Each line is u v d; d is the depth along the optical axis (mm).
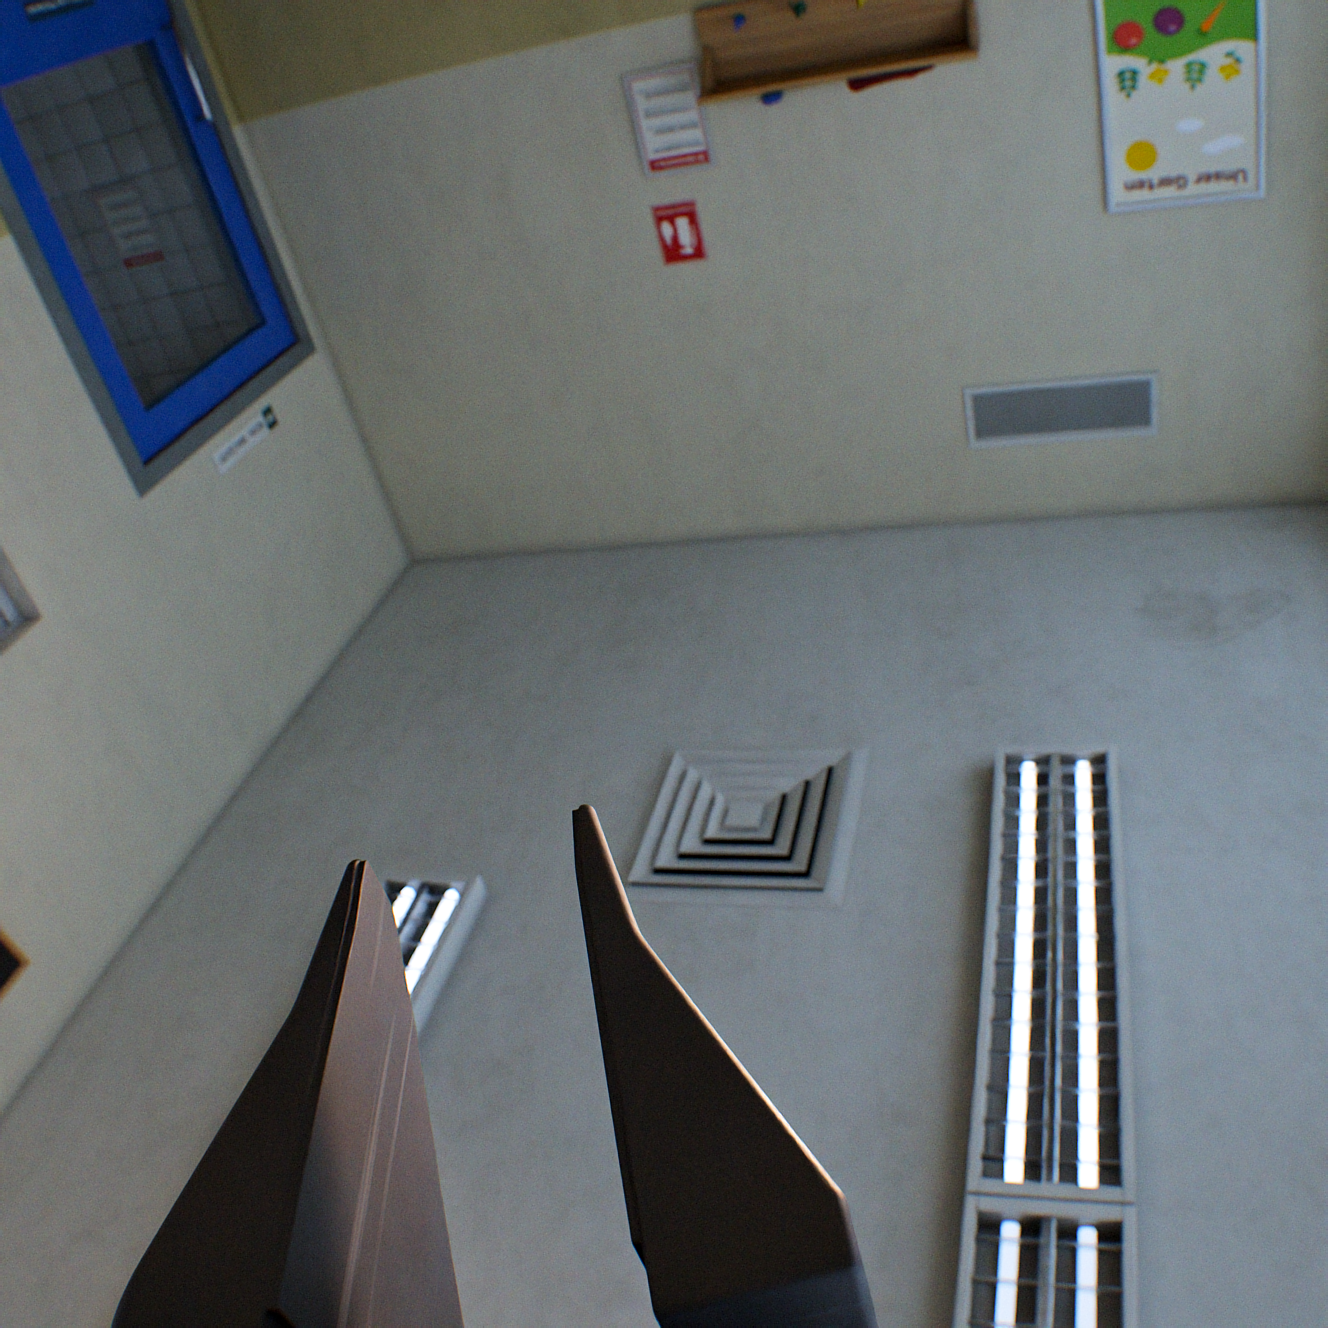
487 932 2964
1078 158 3248
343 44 3562
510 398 4222
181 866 3473
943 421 3860
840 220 3540
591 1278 2136
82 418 3158
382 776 3621
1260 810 2691
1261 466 3660
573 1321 2072
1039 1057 2242
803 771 3172
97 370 3202
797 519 4233
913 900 2731
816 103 3343
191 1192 128
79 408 3147
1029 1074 2269
